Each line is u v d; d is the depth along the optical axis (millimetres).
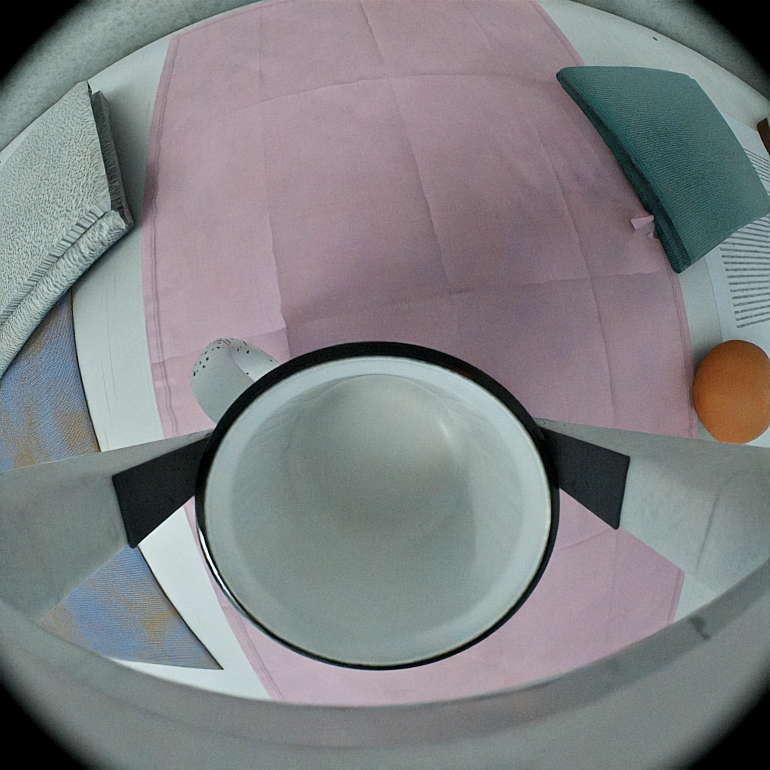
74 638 145
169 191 139
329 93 140
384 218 143
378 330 145
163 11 112
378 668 70
